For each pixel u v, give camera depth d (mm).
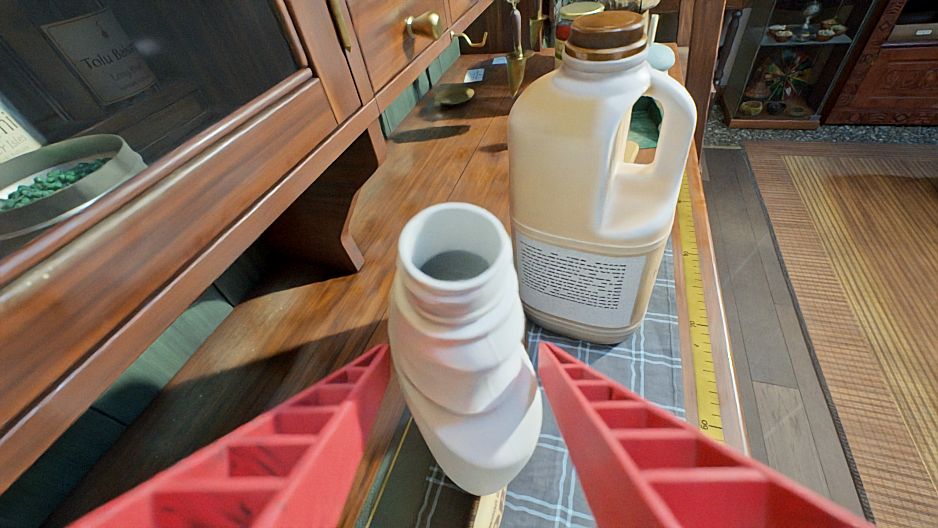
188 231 189
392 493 302
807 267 1494
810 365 1228
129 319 170
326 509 74
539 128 241
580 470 89
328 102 273
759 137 2184
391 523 288
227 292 458
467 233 103
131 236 166
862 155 1940
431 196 588
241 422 362
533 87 259
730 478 62
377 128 340
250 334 437
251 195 220
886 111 2055
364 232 545
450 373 111
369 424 107
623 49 213
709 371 340
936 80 1909
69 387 151
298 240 475
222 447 72
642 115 681
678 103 230
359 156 350
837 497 981
